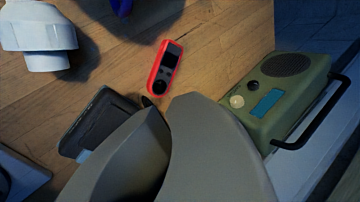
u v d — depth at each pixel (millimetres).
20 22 140
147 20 260
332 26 814
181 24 295
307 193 317
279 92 342
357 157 334
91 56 234
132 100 291
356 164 326
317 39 776
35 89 211
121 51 254
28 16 142
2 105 199
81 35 219
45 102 222
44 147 238
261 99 350
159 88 293
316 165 344
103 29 231
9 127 209
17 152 223
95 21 223
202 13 312
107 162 58
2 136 208
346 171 324
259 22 412
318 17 944
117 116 231
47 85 217
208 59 358
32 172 228
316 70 346
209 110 63
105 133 229
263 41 447
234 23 366
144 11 253
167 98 332
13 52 189
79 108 247
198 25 316
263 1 395
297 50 769
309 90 348
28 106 213
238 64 420
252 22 398
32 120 220
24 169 221
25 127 218
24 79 202
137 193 69
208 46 346
